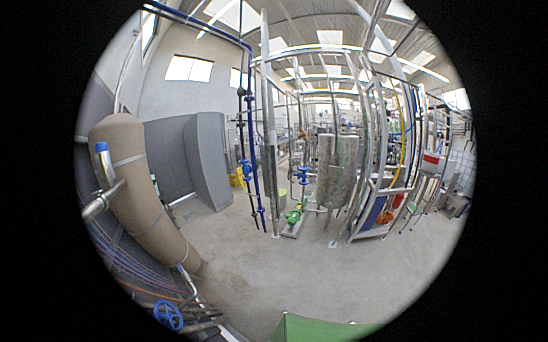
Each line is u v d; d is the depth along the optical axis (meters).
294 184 3.227
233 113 3.767
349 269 0.426
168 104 1.382
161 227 0.272
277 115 7.018
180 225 1.176
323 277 0.477
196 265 0.369
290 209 2.121
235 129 3.976
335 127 0.818
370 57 1.761
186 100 1.911
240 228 1.582
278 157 5.863
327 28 1.155
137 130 0.187
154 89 0.746
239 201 2.467
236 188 3.132
